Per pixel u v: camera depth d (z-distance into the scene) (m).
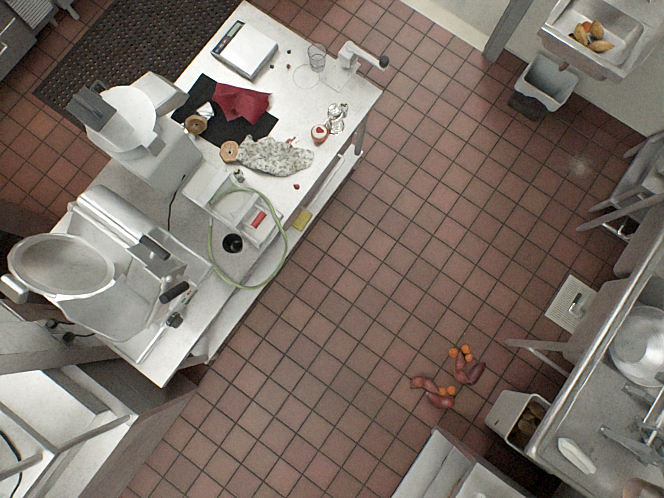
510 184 2.770
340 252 2.698
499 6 2.974
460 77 2.889
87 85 2.869
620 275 2.039
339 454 2.506
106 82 2.873
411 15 2.966
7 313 1.745
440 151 2.805
